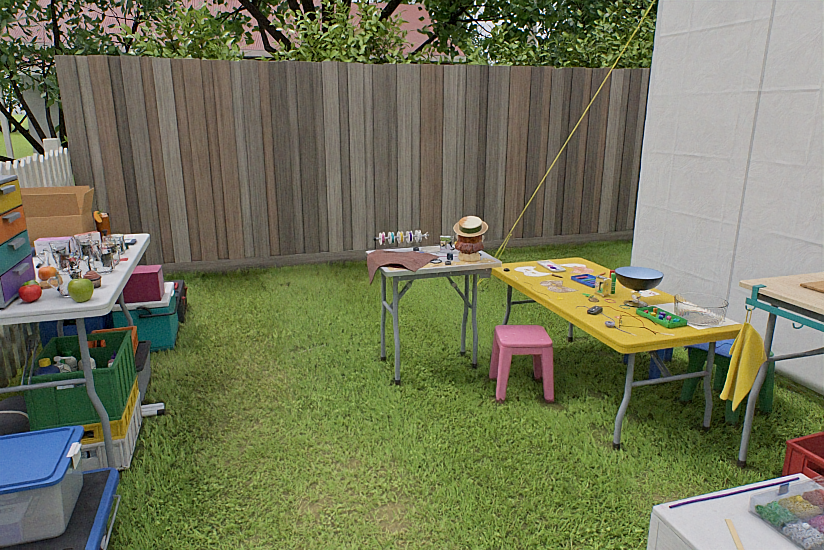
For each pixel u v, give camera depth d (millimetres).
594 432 2487
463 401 2721
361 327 3629
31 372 2025
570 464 2247
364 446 2383
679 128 3304
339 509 1983
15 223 2005
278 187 4772
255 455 2313
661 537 1036
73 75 4157
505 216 5457
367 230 5104
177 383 2936
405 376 3006
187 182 4569
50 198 2609
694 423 2554
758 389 2160
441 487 2125
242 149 4627
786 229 2719
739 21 2879
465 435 2457
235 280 4702
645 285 2471
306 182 4829
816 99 2538
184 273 4683
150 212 4532
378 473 2206
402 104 4902
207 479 2154
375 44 6094
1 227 1883
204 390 2827
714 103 3057
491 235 5464
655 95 3466
